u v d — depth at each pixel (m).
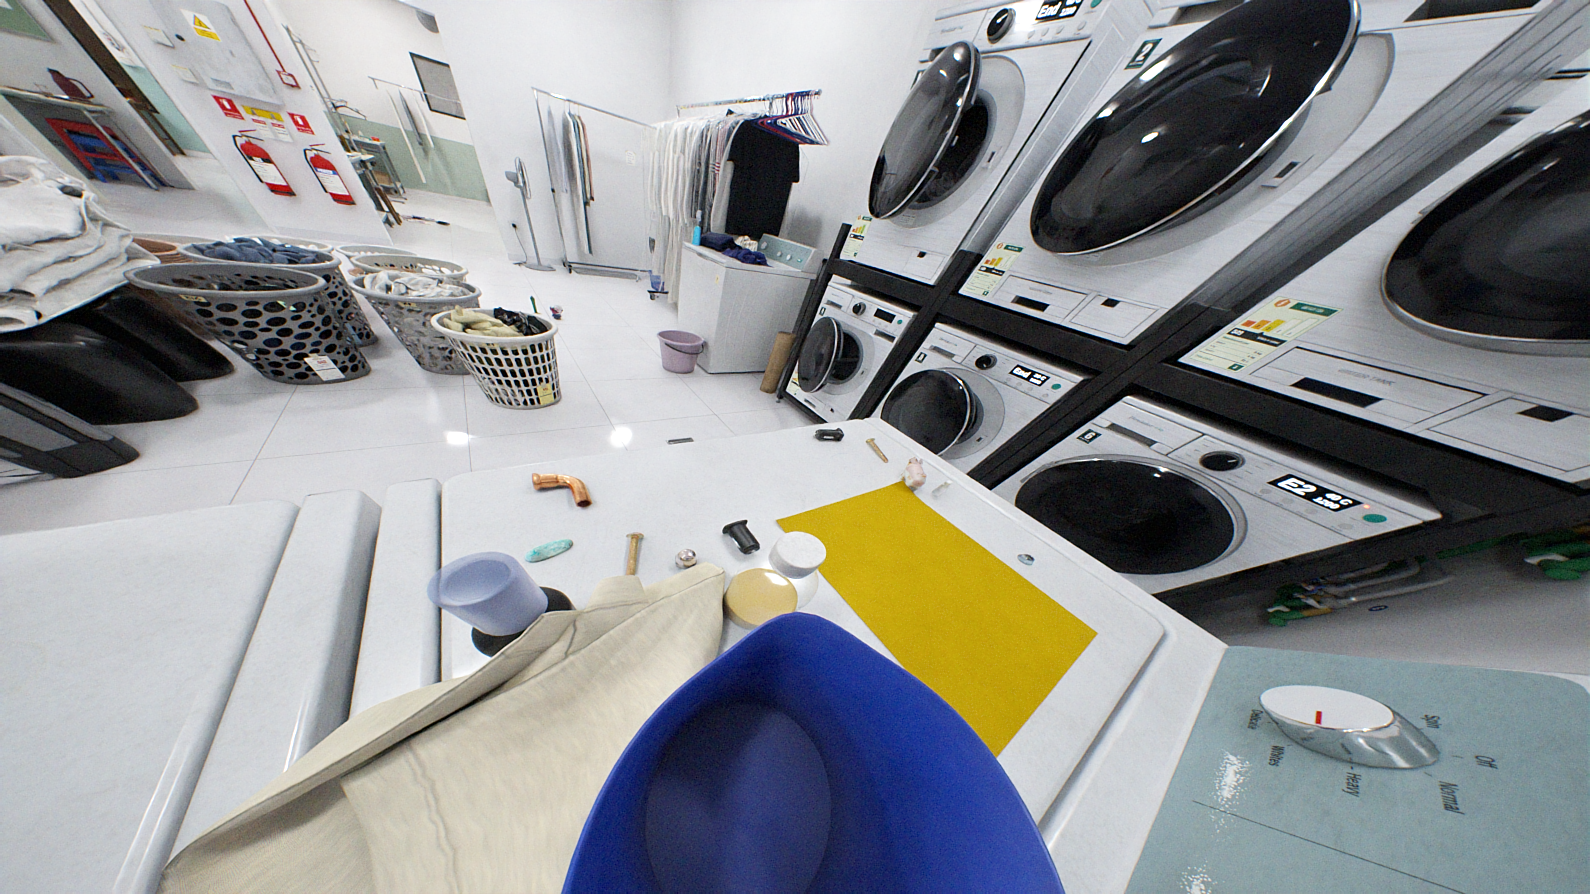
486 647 0.190
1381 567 0.945
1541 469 0.605
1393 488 0.770
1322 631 0.878
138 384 1.212
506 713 0.179
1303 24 0.581
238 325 1.363
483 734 0.175
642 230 4.555
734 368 2.675
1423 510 0.698
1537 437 0.601
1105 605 0.375
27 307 1.017
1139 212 0.774
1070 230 0.902
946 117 0.989
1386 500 0.726
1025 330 1.148
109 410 1.216
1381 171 0.752
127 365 1.180
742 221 2.421
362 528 0.292
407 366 1.924
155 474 1.133
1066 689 0.288
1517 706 0.218
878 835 0.164
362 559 0.278
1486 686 0.235
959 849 0.131
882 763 0.172
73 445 1.042
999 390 1.272
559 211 4.042
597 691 0.203
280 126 2.842
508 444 1.576
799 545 0.207
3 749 0.162
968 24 1.048
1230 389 0.845
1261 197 0.749
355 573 0.264
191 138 5.446
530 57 3.109
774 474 0.448
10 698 0.174
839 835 0.183
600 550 0.308
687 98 3.416
